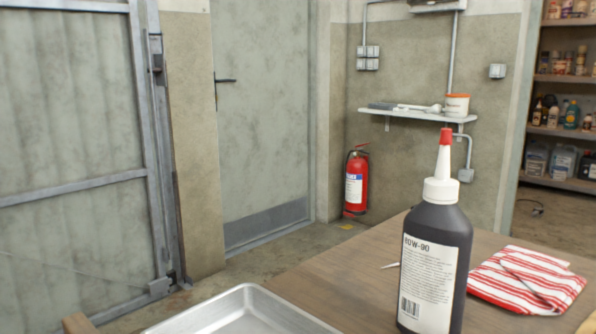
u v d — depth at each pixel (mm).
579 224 2944
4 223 1547
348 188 2789
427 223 417
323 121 2813
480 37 2159
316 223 3008
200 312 467
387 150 2711
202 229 2206
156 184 1966
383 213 2838
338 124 2861
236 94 2387
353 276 595
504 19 2061
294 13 2584
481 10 2127
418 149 2550
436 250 416
